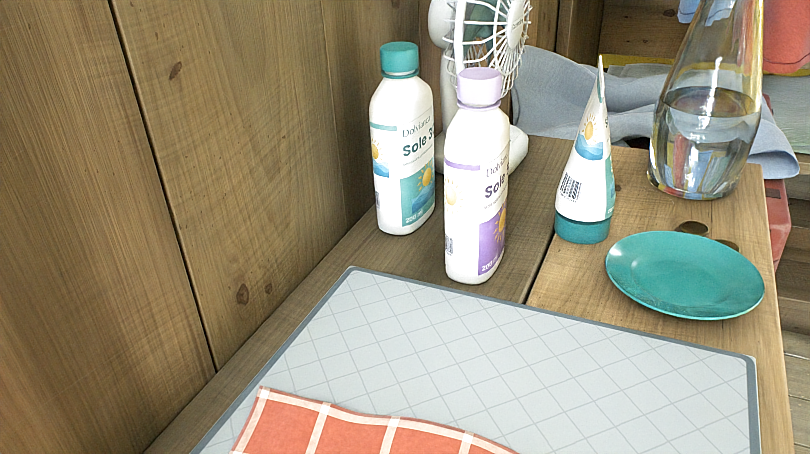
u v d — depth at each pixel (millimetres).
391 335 443
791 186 1842
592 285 494
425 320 455
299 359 426
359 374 411
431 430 367
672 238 518
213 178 393
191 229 382
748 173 643
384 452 354
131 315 349
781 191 847
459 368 412
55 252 296
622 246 510
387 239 564
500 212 485
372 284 495
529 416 376
